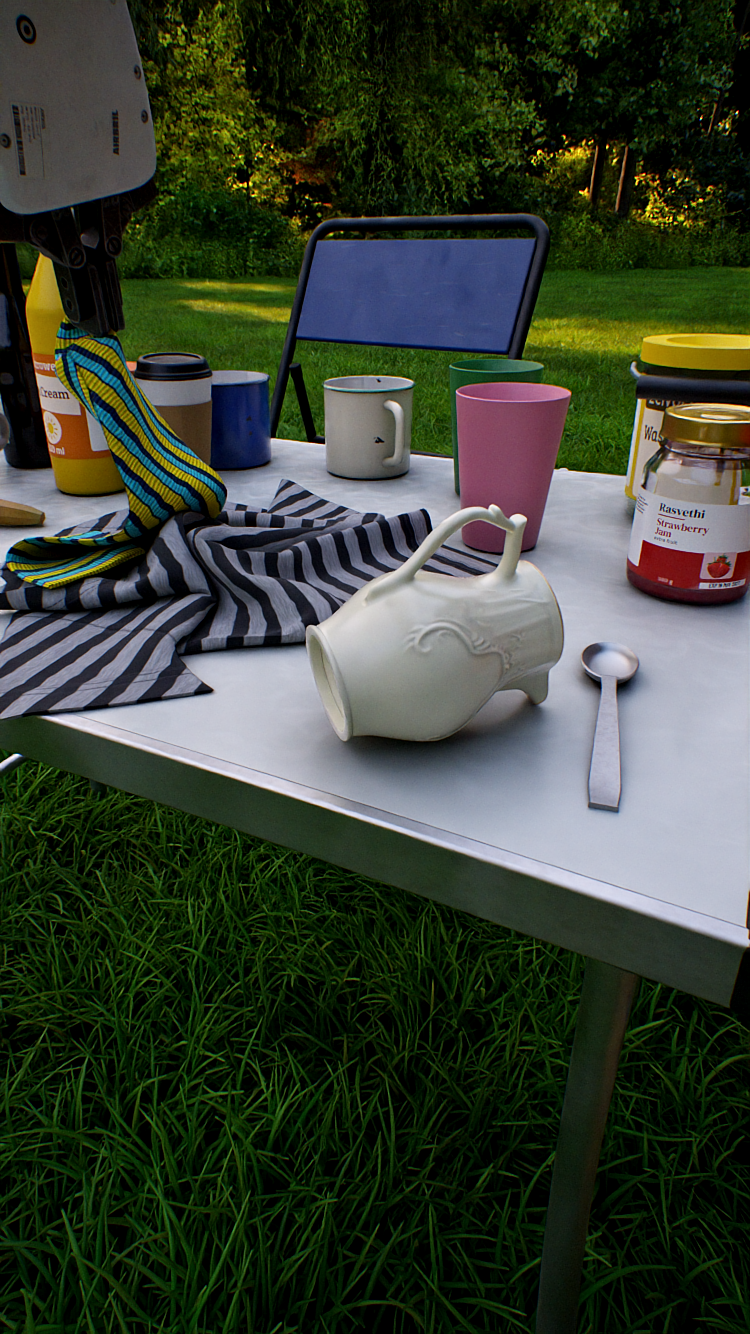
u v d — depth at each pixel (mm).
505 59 20633
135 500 479
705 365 548
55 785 1285
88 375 472
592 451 3072
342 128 19480
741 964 254
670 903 266
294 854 1123
